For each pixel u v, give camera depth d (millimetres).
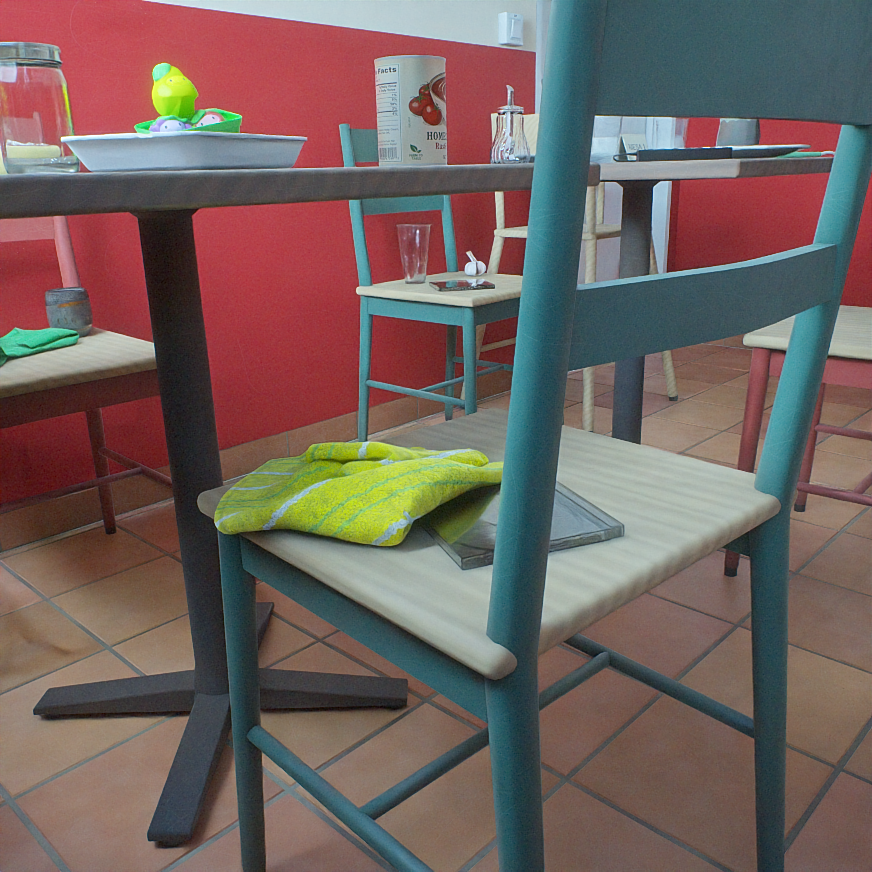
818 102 519
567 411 2649
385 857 692
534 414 455
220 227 1972
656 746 1114
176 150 670
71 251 1619
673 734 1137
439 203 2350
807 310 681
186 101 1001
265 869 916
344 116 2170
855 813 991
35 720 1202
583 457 847
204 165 688
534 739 540
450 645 534
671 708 1191
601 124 3189
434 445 896
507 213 2721
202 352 1044
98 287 1788
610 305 464
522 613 506
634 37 407
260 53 1958
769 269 551
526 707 530
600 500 737
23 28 1585
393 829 985
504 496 485
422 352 2559
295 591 716
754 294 543
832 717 1163
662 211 3469
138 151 682
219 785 1064
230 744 1143
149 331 1893
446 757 797
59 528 1830
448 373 2520
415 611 562
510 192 2712
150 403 1929
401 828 987
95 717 1205
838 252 657
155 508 1964
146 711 1192
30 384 1246
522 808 547
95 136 678
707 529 674
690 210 3489
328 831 985
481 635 529
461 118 2482
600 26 385
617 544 651
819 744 1110
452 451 753
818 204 3135
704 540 661
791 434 716
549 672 1283
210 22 1853
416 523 699
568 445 885
